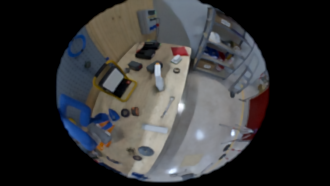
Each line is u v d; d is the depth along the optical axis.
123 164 0.274
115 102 0.548
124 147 0.388
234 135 0.918
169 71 0.641
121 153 0.353
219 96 1.397
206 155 0.833
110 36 0.450
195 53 1.630
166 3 0.411
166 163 0.840
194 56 1.741
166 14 0.755
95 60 0.431
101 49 0.449
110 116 0.471
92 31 0.212
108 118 0.484
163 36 1.391
